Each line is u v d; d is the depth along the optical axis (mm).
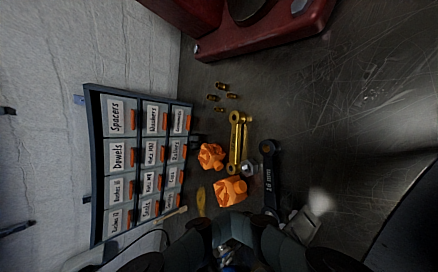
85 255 518
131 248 649
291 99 192
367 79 141
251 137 248
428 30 124
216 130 333
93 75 385
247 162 237
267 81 220
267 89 220
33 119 357
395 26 133
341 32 156
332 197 162
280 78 204
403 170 129
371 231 144
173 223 591
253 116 243
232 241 298
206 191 377
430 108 121
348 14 153
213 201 351
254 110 241
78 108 388
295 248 54
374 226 142
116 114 308
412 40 127
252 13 185
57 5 332
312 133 173
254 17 188
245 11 194
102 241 395
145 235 673
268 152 200
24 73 333
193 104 425
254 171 231
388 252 685
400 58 130
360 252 151
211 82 344
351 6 152
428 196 606
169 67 489
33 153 375
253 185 248
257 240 70
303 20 154
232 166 263
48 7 328
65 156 407
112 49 391
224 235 79
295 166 190
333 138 159
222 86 297
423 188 610
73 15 345
